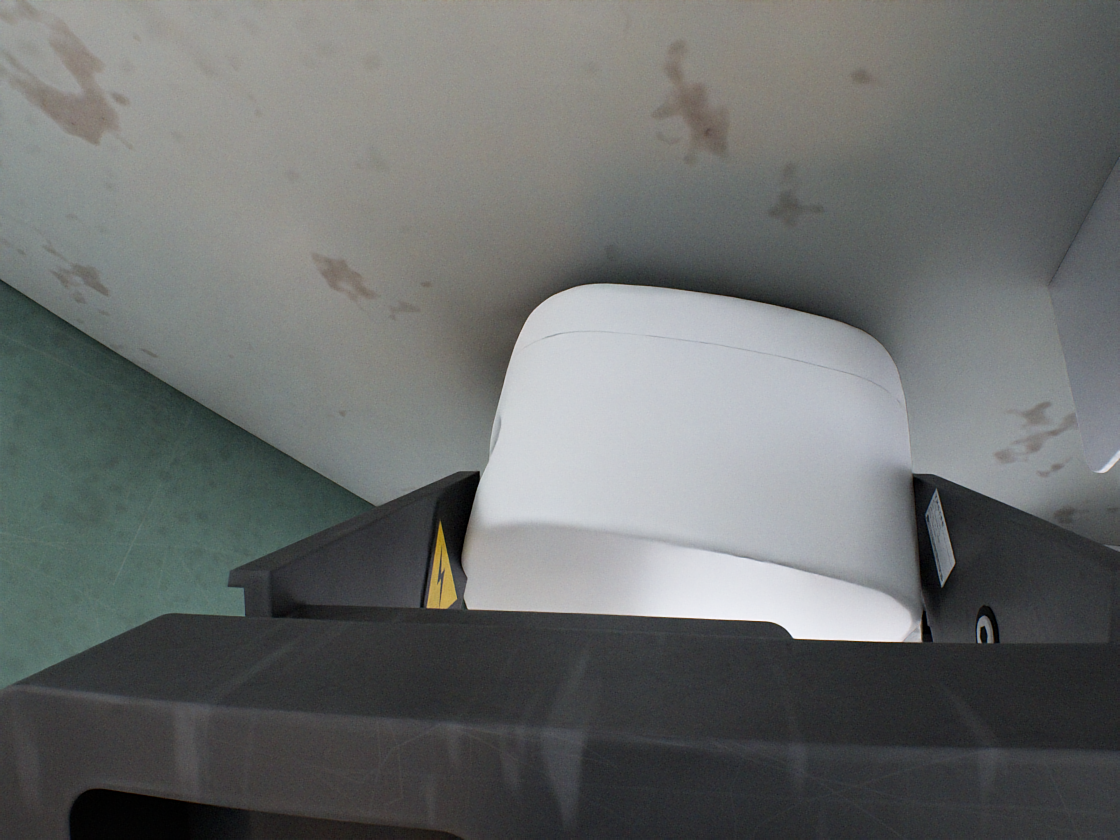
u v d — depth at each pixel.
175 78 0.130
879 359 0.142
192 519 0.242
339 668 0.056
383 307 0.174
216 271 0.173
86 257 0.177
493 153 0.132
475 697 0.050
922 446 0.183
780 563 0.116
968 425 0.173
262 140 0.138
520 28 0.112
